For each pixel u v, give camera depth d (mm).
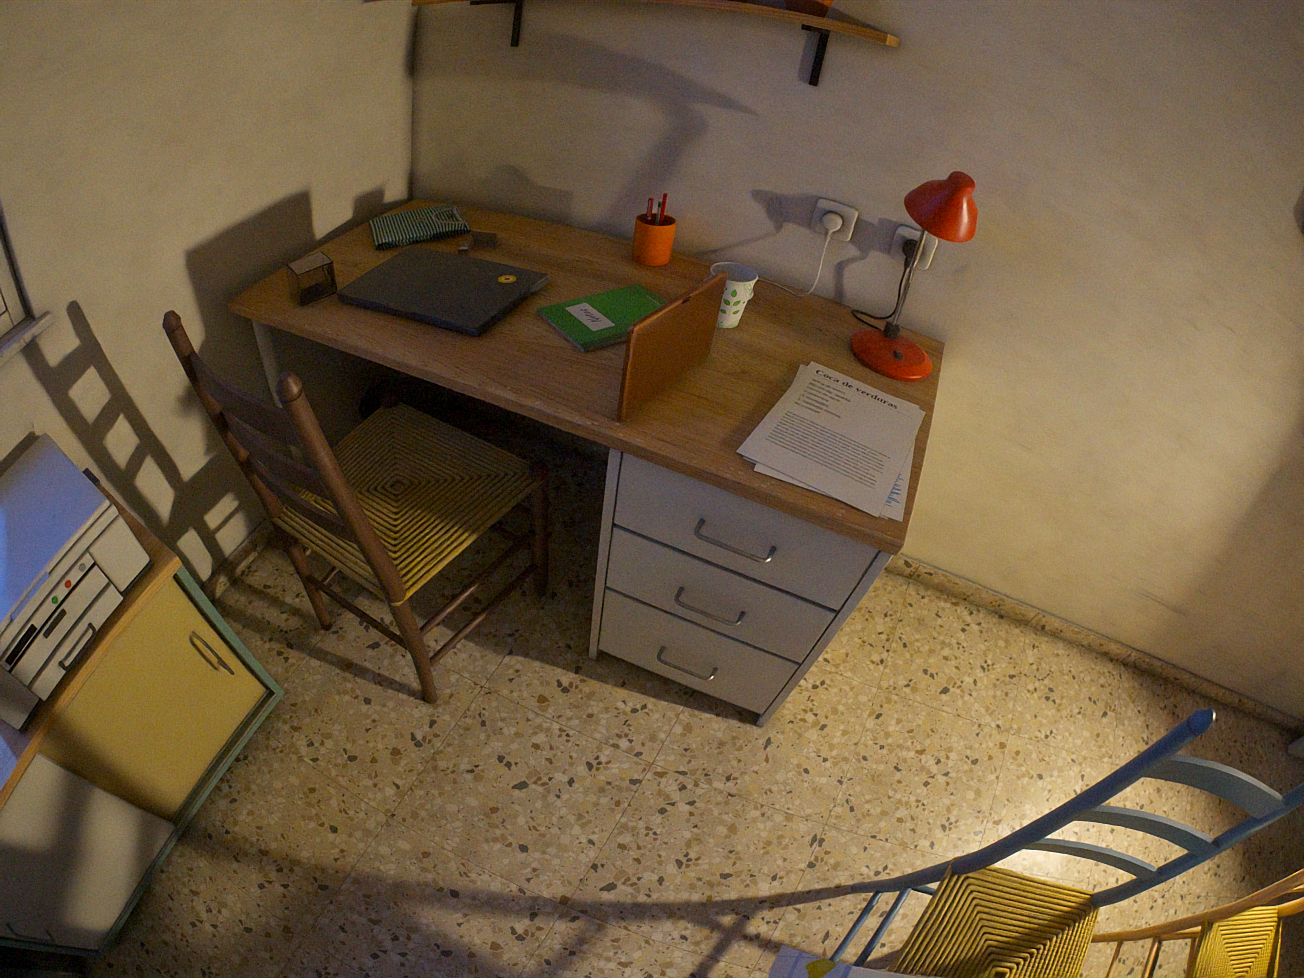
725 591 1078
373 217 1397
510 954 947
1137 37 557
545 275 1148
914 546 1657
